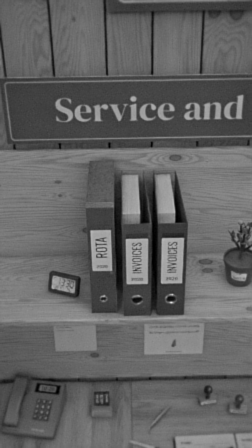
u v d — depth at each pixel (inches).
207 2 65.78
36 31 67.75
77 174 76.26
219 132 73.26
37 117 71.90
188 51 69.17
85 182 76.87
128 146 75.38
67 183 76.91
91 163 73.57
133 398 93.45
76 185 77.08
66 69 70.06
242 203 78.85
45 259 82.10
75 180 76.70
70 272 79.84
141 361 93.53
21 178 76.44
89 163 73.60
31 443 87.24
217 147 74.95
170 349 92.10
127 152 74.75
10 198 77.94
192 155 75.10
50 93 70.36
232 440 86.74
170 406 91.83
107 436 88.04
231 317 72.85
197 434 88.15
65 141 73.58
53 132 72.94
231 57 69.63
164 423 89.73
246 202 78.78
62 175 76.30
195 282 77.96
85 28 67.63
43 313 73.67
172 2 65.73
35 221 79.84
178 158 75.29
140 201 78.46
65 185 77.06
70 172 76.09
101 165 73.16
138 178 76.68
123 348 92.04
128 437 87.87
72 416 90.90
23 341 90.99
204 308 74.07
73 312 73.76
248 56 69.60
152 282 78.06
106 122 72.36
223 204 78.89
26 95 70.44
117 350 92.24
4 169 75.73
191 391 94.41
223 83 70.03
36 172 76.02
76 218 79.68
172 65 70.00
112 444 86.96
